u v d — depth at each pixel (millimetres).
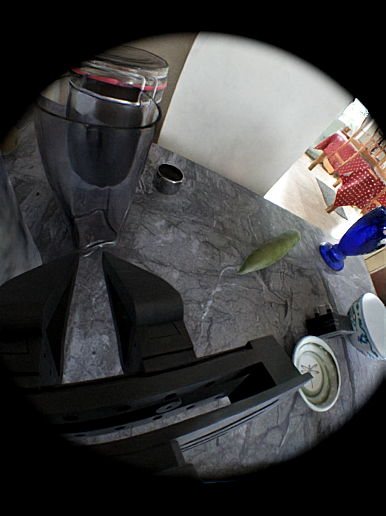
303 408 223
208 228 315
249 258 287
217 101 386
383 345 299
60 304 95
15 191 212
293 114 379
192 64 335
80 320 180
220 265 286
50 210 220
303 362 249
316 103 351
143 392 54
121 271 97
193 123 431
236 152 471
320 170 3576
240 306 264
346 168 2364
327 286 375
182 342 71
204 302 245
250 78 341
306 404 206
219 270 281
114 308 105
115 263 107
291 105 366
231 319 248
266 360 76
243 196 408
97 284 203
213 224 325
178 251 268
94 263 213
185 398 78
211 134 445
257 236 358
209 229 315
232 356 74
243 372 76
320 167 3703
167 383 59
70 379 153
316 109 360
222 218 343
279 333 268
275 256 302
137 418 66
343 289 396
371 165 2225
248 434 185
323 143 2879
